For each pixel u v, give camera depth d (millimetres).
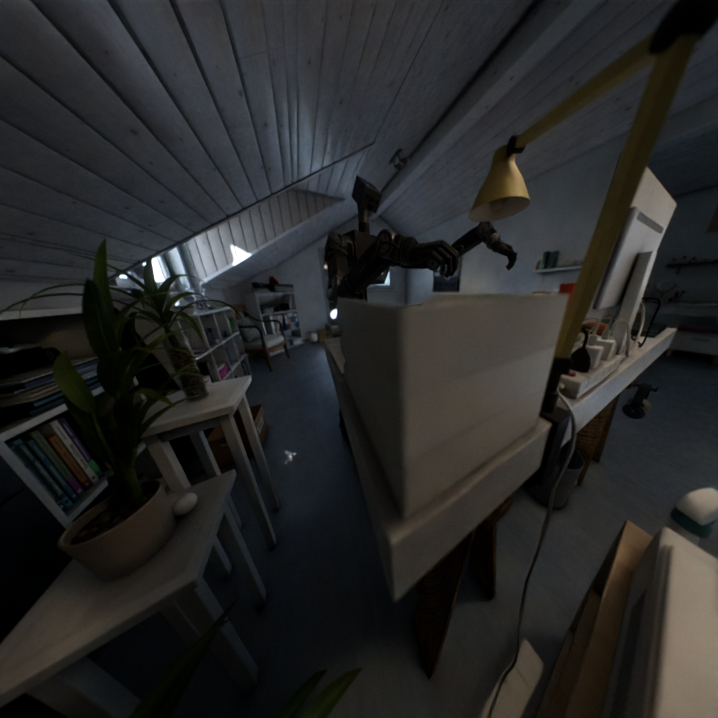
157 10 415
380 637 590
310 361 3001
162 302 513
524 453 251
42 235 667
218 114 674
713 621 185
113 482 360
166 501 395
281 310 3456
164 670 548
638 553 354
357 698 502
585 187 1938
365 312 178
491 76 1582
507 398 203
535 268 2454
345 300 270
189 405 579
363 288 607
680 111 1449
